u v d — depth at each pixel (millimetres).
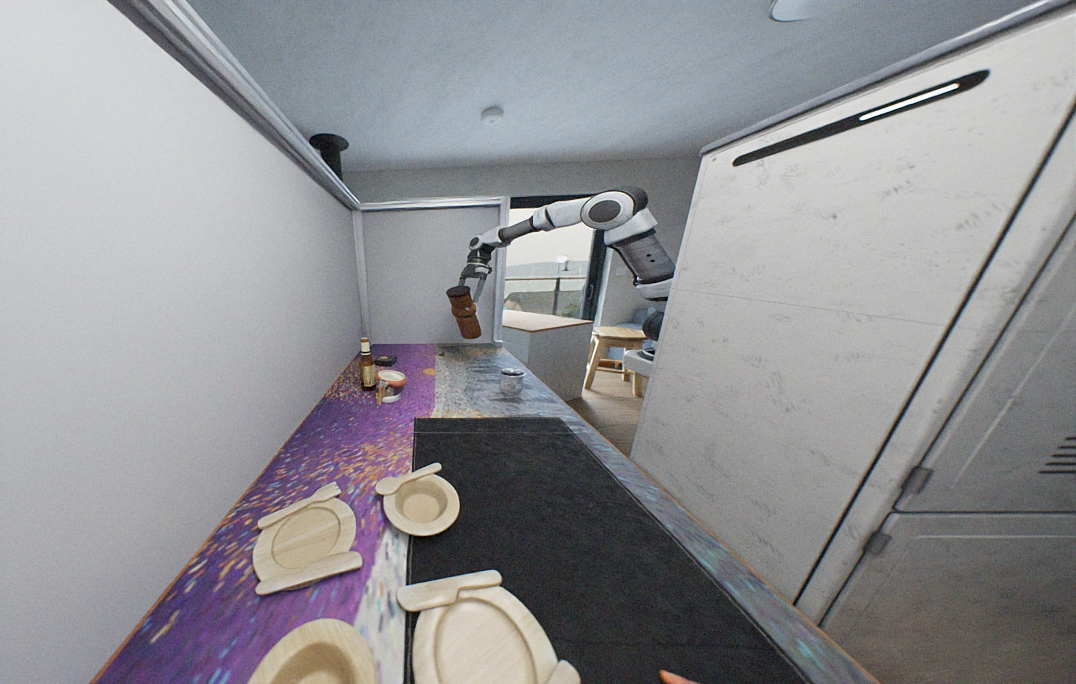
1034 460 224
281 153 612
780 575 314
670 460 444
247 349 479
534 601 299
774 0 893
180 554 341
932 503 240
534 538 370
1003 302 193
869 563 263
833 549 275
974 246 200
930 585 268
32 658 212
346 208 1142
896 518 246
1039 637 288
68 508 235
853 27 1023
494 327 1343
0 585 197
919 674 309
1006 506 240
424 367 1066
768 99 1453
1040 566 258
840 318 264
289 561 346
